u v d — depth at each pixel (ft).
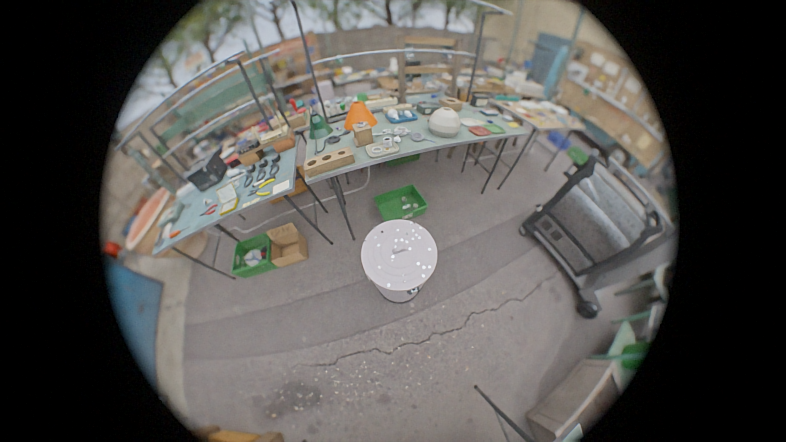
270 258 3.651
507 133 2.721
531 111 3.495
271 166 2.494
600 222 1.973
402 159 5.854
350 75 7.394
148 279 2.706
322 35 12.611
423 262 1.982
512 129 2.848
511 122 3.073
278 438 1.499
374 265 1.998
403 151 2.352
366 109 2.754
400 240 2.148
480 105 3.504
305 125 3.381
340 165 2.199
